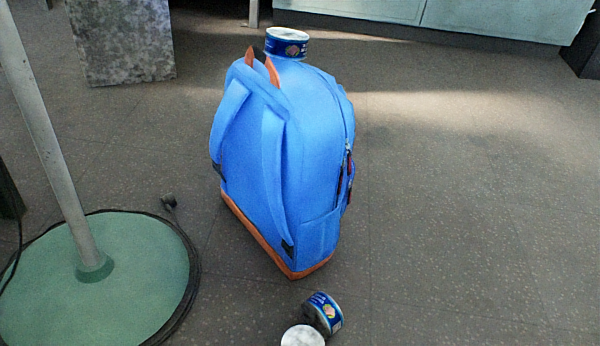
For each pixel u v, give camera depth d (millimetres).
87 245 814
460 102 1628
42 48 1672
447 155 1360
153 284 874
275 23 2063
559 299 973
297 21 2056
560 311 949
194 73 1624
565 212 1201
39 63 1582
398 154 1342
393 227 1101
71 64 1597
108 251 915
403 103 1586
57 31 1797
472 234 1106
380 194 1193
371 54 1888
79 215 764
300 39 783
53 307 814
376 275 981
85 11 1326
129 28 1403
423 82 1727
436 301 941
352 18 2013
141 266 900
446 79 1765
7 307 814
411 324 893
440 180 1262
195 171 1200
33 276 863
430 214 1149
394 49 1950
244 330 852
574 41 1957
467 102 1633
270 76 728
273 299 911
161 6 1392
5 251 945
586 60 1843
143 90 1501
